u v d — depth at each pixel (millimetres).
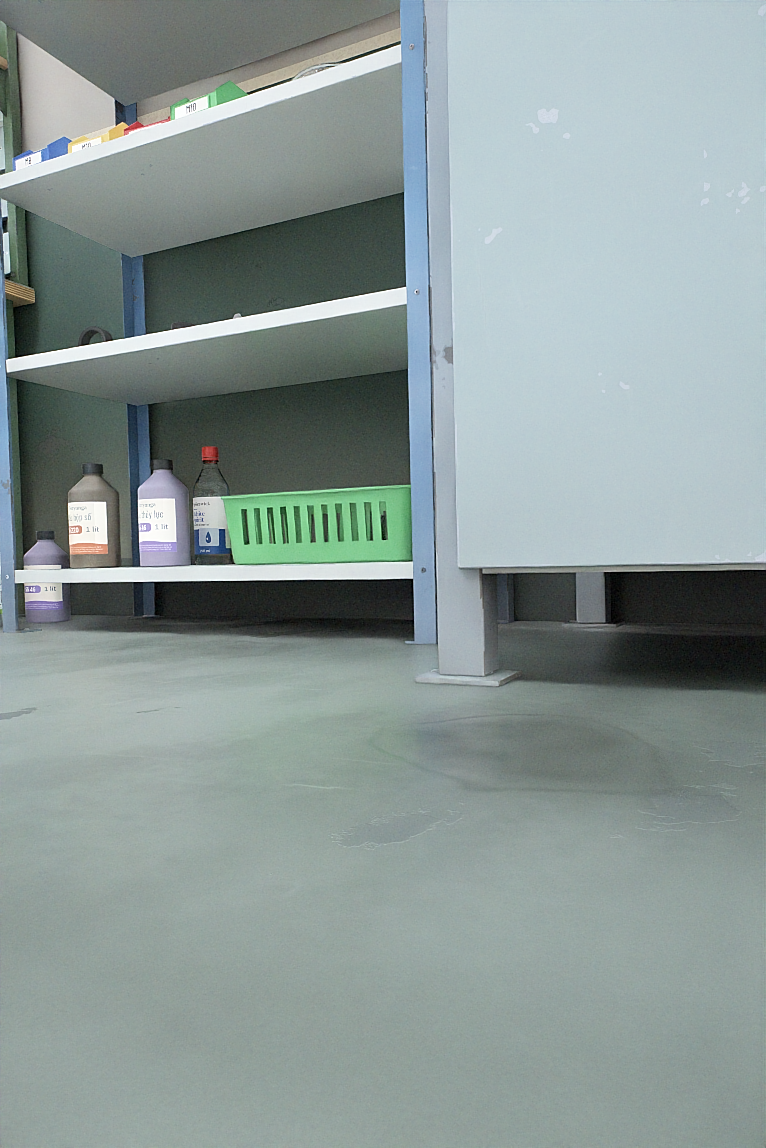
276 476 1786
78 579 1499
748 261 684
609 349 735
